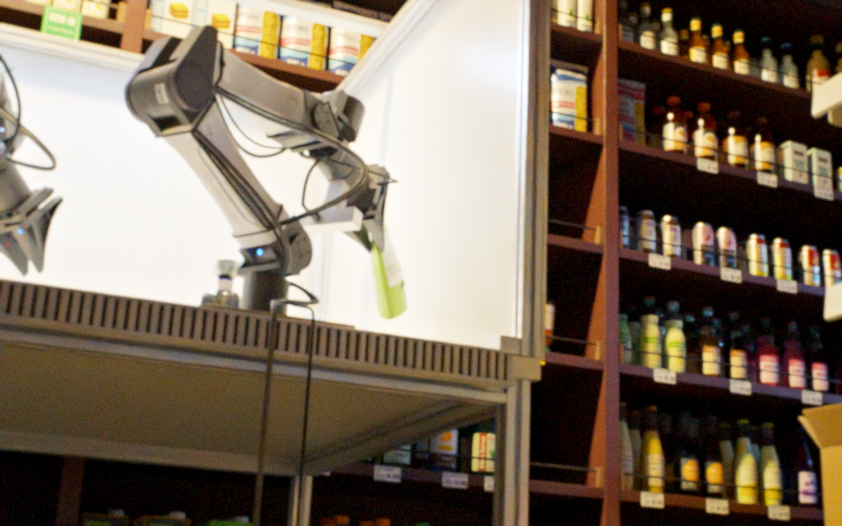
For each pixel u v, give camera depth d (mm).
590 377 2899
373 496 2919
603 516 2742
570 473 2912
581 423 2902
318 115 1610
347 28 2324
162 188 2443
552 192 3249
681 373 2935
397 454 2615
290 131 1615
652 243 3053
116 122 2442
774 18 3566
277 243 1511
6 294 1264
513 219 1691
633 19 3332
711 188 3286
